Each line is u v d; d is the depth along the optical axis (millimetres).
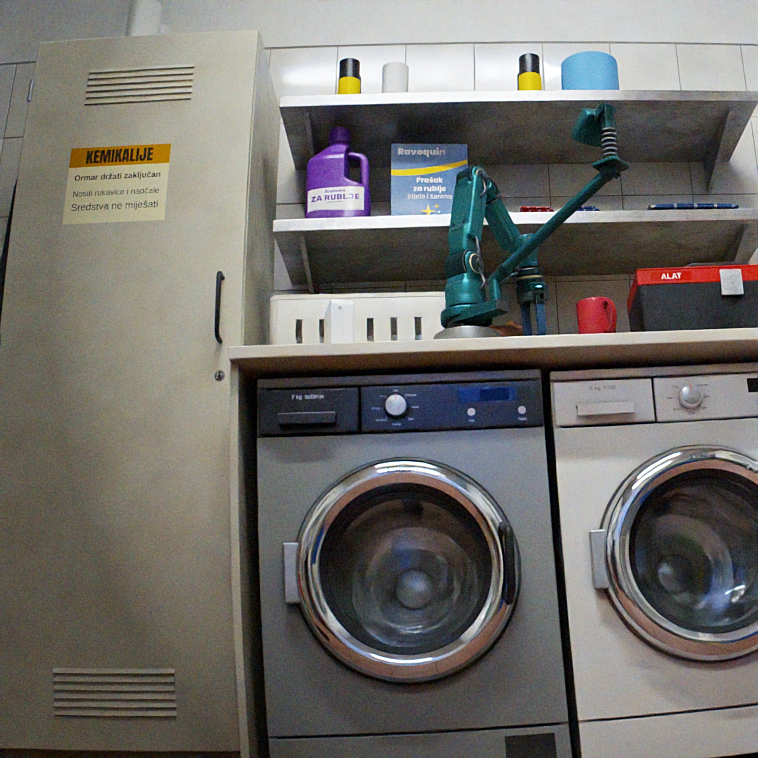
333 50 3193
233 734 2140
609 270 3092
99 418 2293
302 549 2126
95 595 2169
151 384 2343
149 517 2249
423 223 2688
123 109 2535
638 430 2407
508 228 2655
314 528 2141
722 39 3457
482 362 2385
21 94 2955
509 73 3277
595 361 2461
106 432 2287
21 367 2288
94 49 2570
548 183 3184
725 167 3309
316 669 2095
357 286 2978
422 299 2590
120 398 2317
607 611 2268
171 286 2423
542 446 2336
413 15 3281
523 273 2625
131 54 2585
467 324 2417
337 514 2167
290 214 3006
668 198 3241
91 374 2320
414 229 2693
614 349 2391
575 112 2935
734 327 2493
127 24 2806
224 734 2135
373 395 2296
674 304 2486
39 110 2489
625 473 2371
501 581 2182
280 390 2260
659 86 3357
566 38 3352
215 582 2236
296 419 2221
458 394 2332
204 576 2235
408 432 2292
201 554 2249
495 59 3284
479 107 2851
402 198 2813
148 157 2509
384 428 2278
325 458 2237
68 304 2358
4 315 2316
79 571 2177
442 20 3294
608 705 2205
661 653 2261
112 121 2520
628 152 3187
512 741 2127
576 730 2225
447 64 3248
